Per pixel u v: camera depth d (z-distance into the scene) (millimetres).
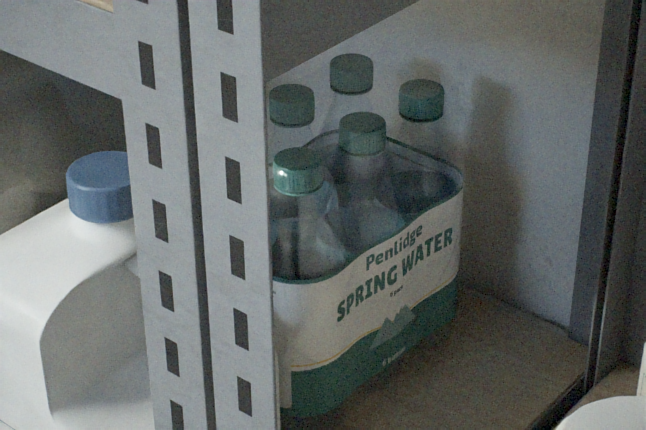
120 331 812
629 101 916
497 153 1073
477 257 1136
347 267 911
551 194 1056
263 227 558
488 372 1035
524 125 1044
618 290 997
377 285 951
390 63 1105
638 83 896
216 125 549
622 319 1025
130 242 785
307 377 936
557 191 1051
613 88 947
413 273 984
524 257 1102
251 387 612
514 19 1007
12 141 1132
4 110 1125
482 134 1075
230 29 519
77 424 792
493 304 1138
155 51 554
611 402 848
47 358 772
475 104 1066
